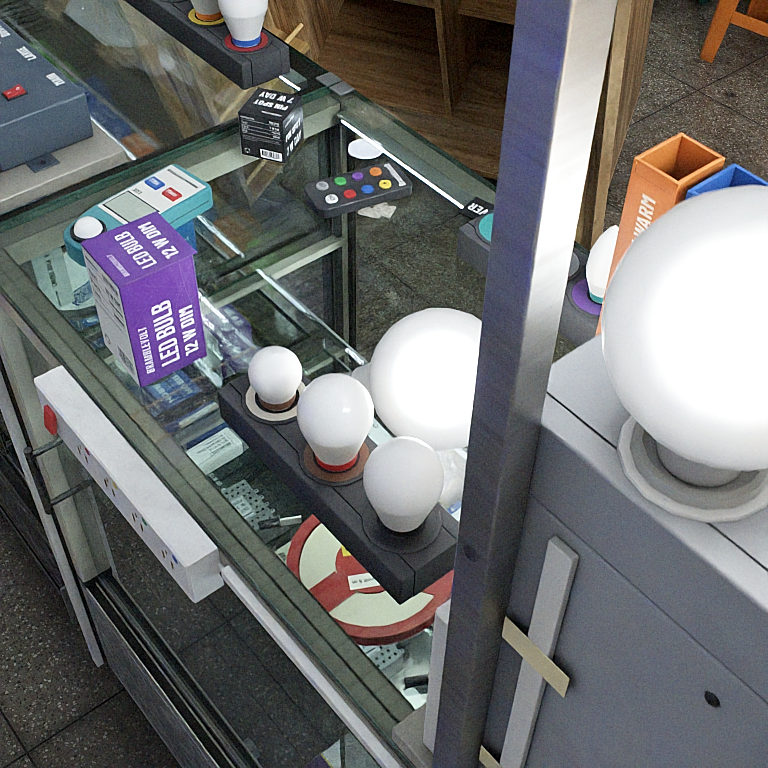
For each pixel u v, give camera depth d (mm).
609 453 409
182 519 883
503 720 585
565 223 341
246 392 918
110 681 1804
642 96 3064
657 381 334
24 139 1151
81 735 1738
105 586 1535
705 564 378
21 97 1158
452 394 843
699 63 3194
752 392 319
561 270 357
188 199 1118
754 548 381
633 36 2282
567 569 445
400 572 798
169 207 1107
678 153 719
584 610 460
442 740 615
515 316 363
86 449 939
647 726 464
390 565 802
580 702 503
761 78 3143
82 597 1618
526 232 337
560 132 309
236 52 1298
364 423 817
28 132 1149
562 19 283
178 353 973
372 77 2676
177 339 961
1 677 1806
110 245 916
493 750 617
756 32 3055
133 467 919
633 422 418
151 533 892
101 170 1187
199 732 1406
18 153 1156
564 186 328
